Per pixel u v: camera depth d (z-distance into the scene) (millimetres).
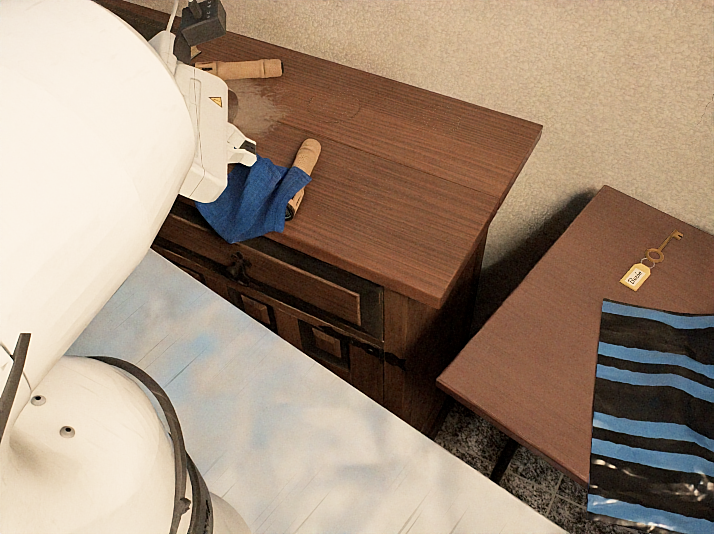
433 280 789
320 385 557
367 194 885
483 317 1397
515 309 796
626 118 914
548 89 944
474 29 938
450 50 982
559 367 744
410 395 1098
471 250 829
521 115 999
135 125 219
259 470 511
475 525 479
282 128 979
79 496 249
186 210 976
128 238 223
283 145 954
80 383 294
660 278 817
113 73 216
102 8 227
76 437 271
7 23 205
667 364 728
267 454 519
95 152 204
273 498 497
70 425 274
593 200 906
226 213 871
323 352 1099
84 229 203
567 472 674
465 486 498
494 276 1288
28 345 192
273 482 505
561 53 896
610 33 842
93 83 209
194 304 615
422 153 933
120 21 229
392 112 994
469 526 479
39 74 198
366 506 491
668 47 817
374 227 846
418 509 488
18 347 189
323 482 503
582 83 911
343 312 936
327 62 1083
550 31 882
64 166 196
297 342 1106
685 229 866
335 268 884
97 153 205
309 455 518
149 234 237
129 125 217
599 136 955
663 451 670
